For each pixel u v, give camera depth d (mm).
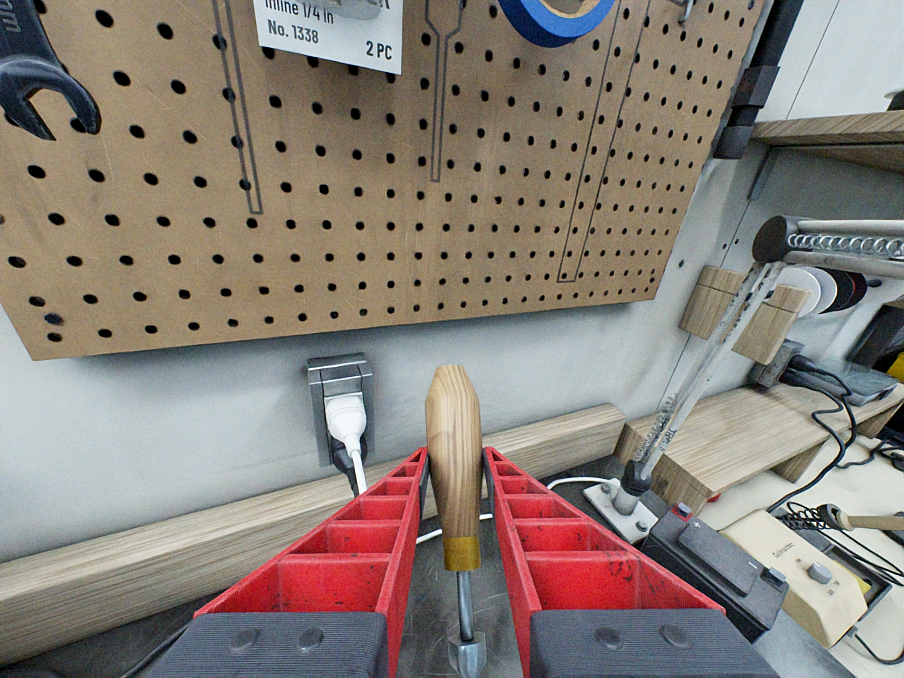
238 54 199
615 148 335
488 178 295
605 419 539
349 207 260
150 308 236
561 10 260
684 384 373
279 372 322
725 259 543
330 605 82
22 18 137
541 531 97
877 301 645
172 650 59
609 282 417
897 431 1436
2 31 137
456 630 345
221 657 57
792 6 339
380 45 203
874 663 465
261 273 255
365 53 202
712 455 572
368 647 59
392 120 268
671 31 304
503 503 109
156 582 320
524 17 212
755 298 286
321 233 260
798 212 570
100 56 178
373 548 98
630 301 450
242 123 213
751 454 582
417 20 226
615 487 496
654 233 411
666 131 351
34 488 279
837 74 458
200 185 238
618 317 496
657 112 336
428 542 425
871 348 998
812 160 522
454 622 351
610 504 489
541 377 485
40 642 298
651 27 295
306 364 329
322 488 382
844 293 522
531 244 344
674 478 555
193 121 204
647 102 327
